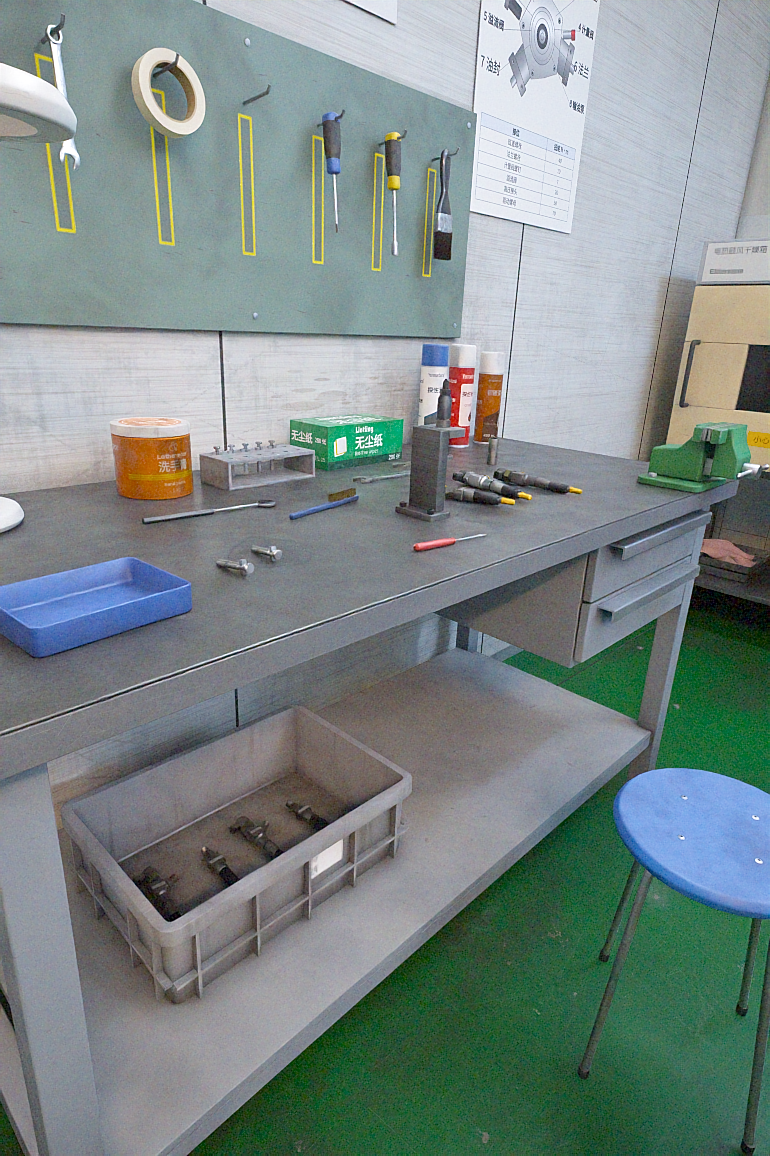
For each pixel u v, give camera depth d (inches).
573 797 57.69
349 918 44.96
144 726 57.24
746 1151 40.13
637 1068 44.46
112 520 39.39
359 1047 44.86
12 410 43.67
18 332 42.73
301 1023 38.21
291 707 57.12
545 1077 43.64
